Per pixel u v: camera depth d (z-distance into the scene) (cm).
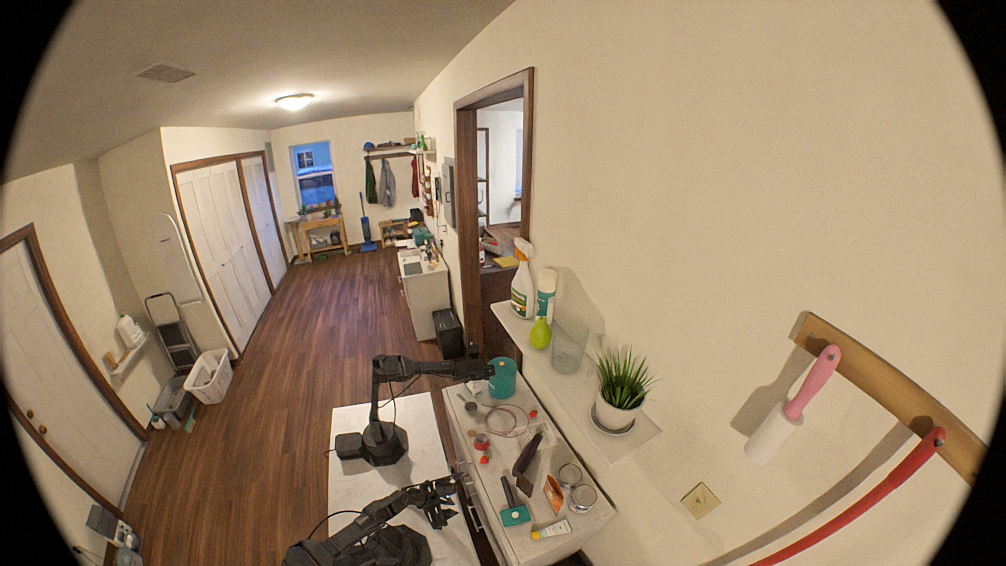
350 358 252.0
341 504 72.1
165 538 56.6
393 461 90.4
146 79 45.8
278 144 374.3
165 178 129.5
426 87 244.9
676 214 47.7
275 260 376.4
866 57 10.7
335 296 353.6
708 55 31.9
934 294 9.4
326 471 148.1
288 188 413.6
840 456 19.5
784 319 30.8
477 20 95.1
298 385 212.9
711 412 44.4
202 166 183.7
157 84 55.5
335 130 409.3
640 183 54.2
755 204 33.0
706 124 37.1
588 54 56.7
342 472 83.4
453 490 61.3
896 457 10.8
